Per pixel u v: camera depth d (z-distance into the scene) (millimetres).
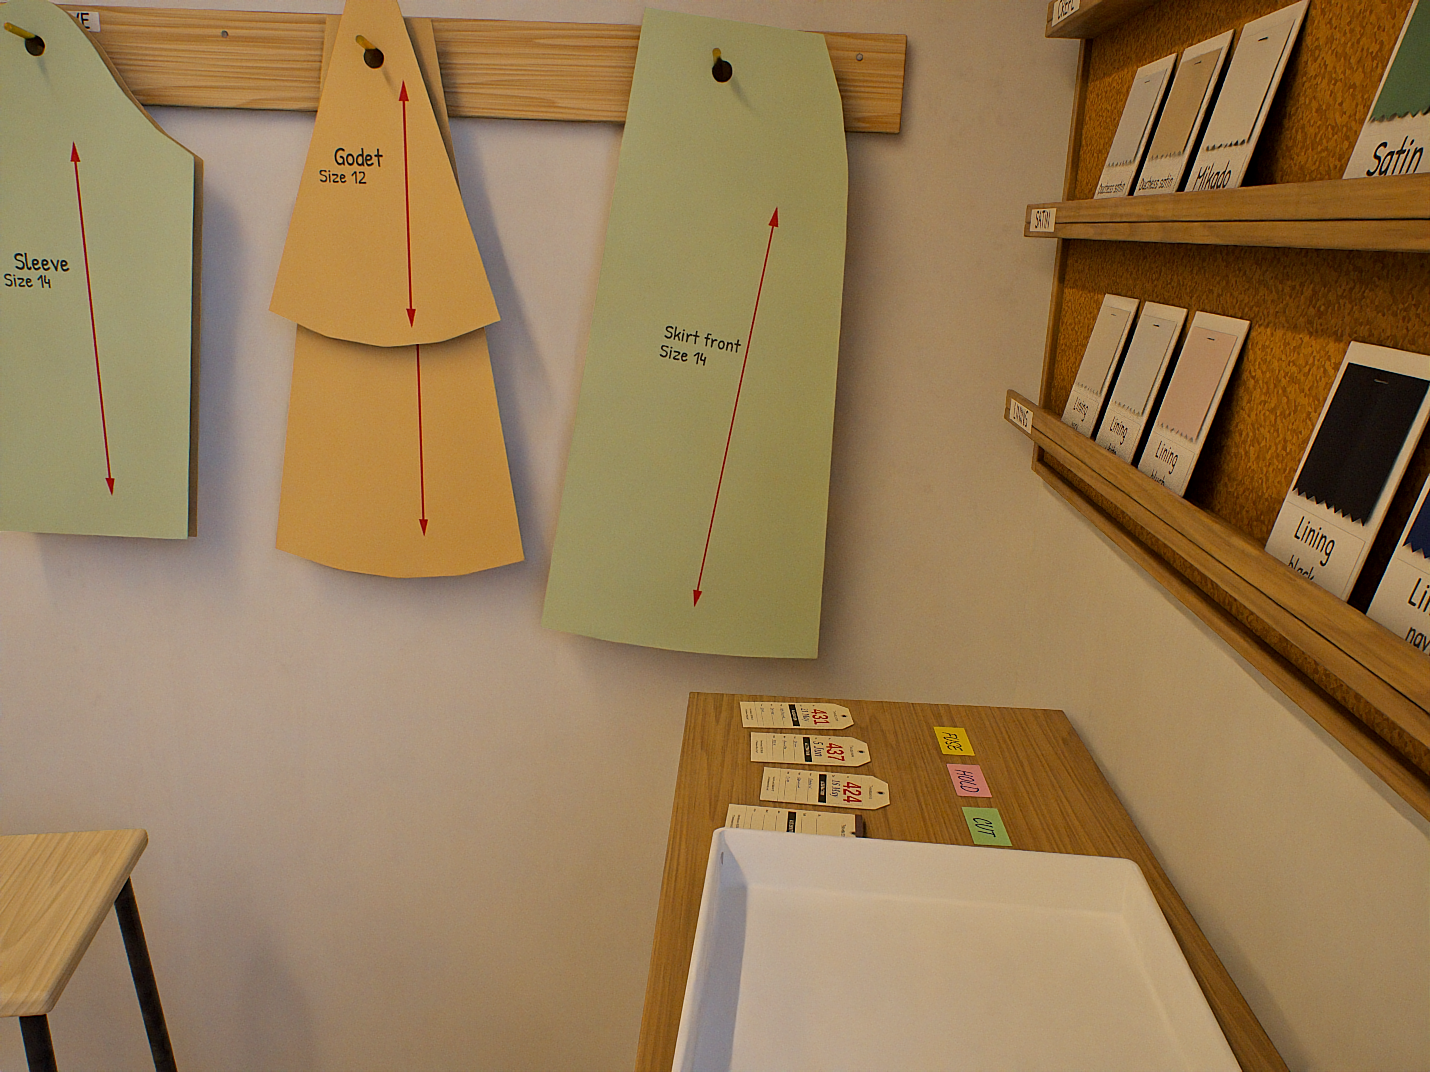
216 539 1403
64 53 1188
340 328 1255
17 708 1475
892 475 1353
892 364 1318
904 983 723
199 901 1544
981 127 1245
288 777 1489
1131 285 1016
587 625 1338
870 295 1298
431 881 1523
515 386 1340
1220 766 813
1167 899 838
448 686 1446
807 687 1430
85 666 1456
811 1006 698
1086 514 1092
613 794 1479
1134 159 960
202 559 1411
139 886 1541
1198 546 720
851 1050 662
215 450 1373
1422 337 571
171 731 1476
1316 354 678
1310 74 701
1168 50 950
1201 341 834
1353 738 604
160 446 1299
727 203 1206
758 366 1250
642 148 1194
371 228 1225
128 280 1249
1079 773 1030
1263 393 745
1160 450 856
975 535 1369
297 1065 1611
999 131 1246
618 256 1224
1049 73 1228
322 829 1508
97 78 1194
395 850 1512
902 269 1289
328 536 1343
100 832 1289
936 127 1247
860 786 987
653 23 1161
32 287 1255
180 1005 1590
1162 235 805
